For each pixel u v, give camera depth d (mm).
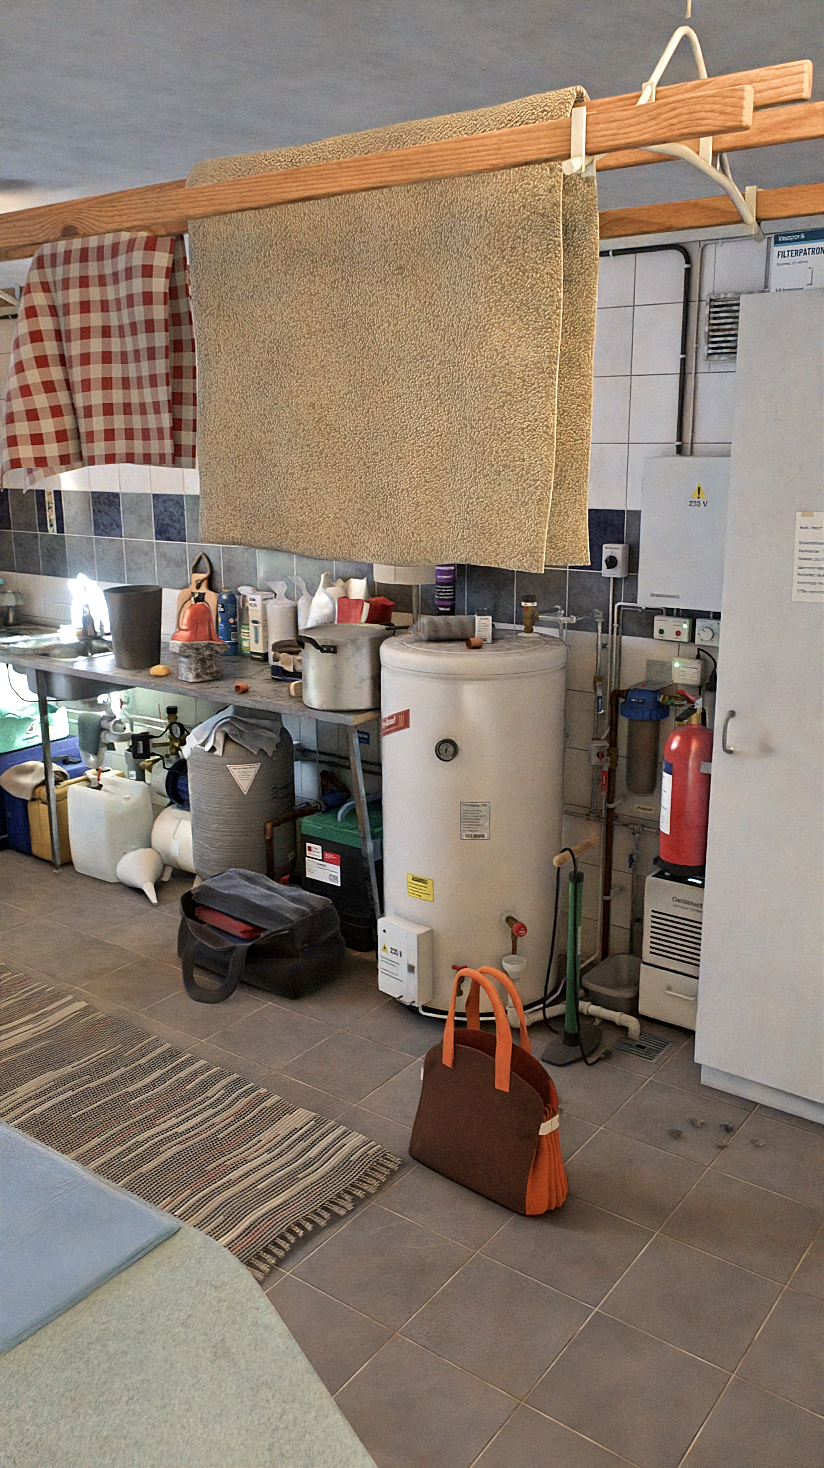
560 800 3586
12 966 4031
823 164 2606
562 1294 2477
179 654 4139
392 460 1245
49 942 4222
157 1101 3195
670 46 1035
